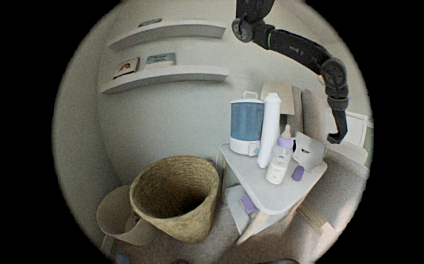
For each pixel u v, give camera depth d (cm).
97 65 20.7
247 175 25.6
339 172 15.4
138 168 51.8
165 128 49.1
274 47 14.7
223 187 60.4
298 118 47.1
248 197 47.5
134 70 32.0
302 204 37.2
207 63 43.2
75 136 14.7
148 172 37.3
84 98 19.0
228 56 43.8
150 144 49.5
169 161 48.0
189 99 47.5
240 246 30.4
